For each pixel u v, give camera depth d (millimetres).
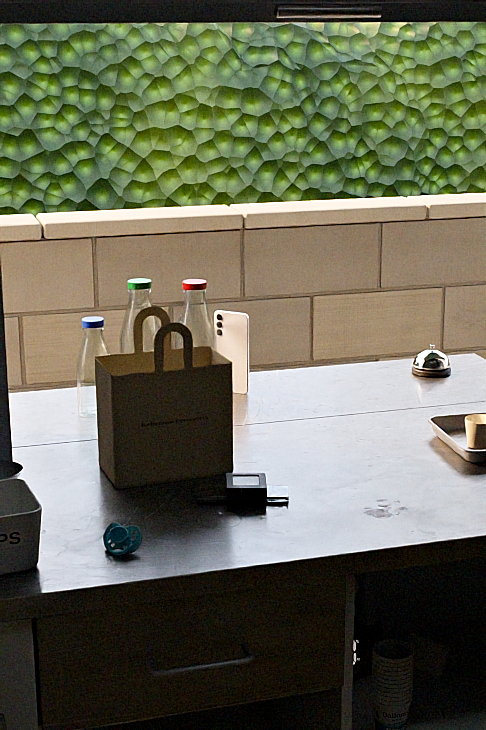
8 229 3418
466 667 2269
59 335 3565
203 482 1984
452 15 2083
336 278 3767
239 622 1709
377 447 2144
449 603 2423
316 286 3755
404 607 2394
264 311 3727
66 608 1610
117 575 1647
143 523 1820
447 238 3842
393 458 2089
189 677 1709
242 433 2222
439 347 3936
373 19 2045
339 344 3829
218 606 1693
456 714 2113
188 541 1756
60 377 3598
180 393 1952
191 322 3669
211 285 3657
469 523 1814
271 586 1709
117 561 1691
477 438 2112
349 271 3773
